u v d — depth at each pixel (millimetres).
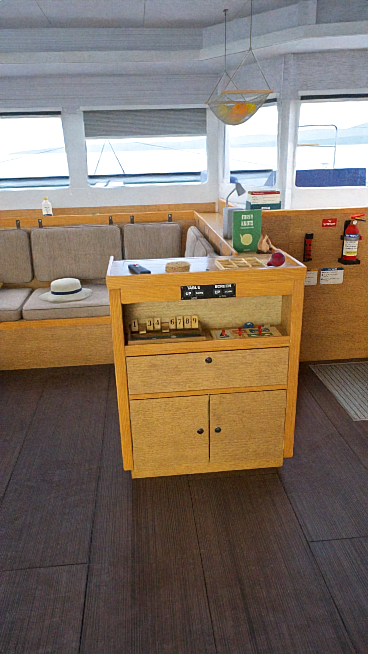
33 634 1437
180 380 1905
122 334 1812
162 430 1981
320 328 3129
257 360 1905
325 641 1392
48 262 3474
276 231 2870
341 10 2301
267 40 2470
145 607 1511
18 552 1734
